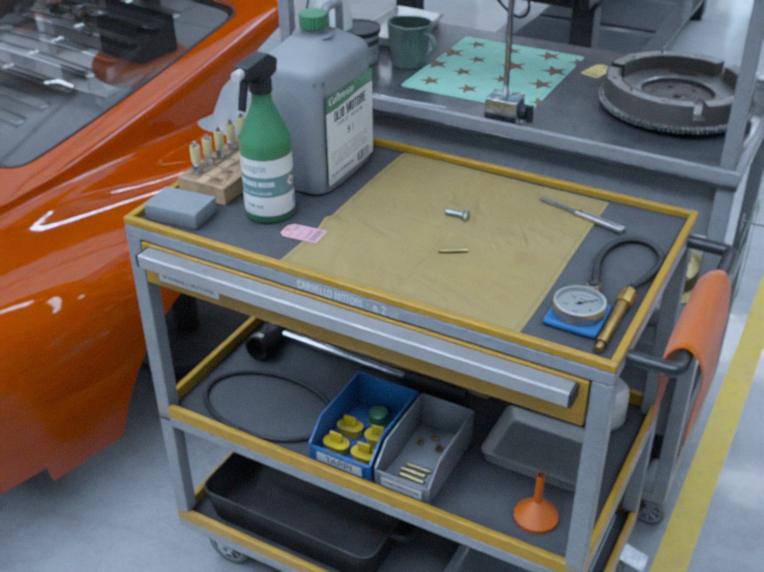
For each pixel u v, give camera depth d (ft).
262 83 4.859
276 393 6.174
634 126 5.924
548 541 5.146
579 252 4.964
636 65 6.301
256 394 6.168
